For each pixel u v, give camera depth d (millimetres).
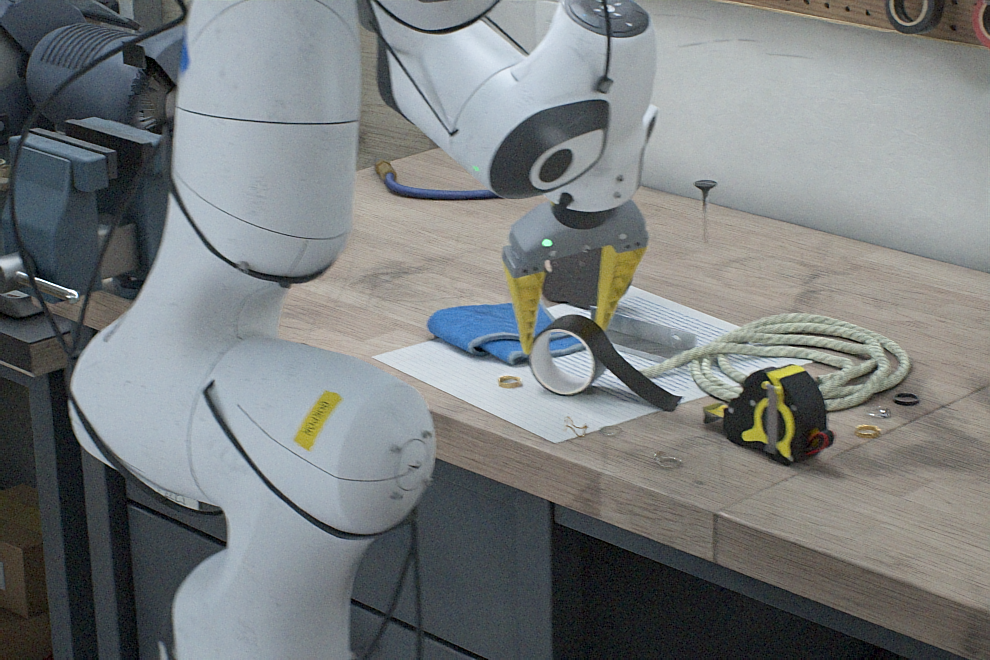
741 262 2527
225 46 1478
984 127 2443
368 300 2446
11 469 3935
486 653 2288
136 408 1548
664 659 2371
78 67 2949
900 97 2506
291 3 1473
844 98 2558
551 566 2161
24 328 2694
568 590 2184
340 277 2514
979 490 1982
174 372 1535
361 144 3089
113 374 1561
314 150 1492
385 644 2394
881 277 2473
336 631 1588
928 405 2153
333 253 1529
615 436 2105
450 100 1921
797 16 2574
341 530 1501
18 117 3099
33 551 3237
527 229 2080
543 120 1894
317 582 1545
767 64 2619
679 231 2628
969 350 2276
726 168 2697
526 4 2852
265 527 1512
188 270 1511
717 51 2664
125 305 2470
